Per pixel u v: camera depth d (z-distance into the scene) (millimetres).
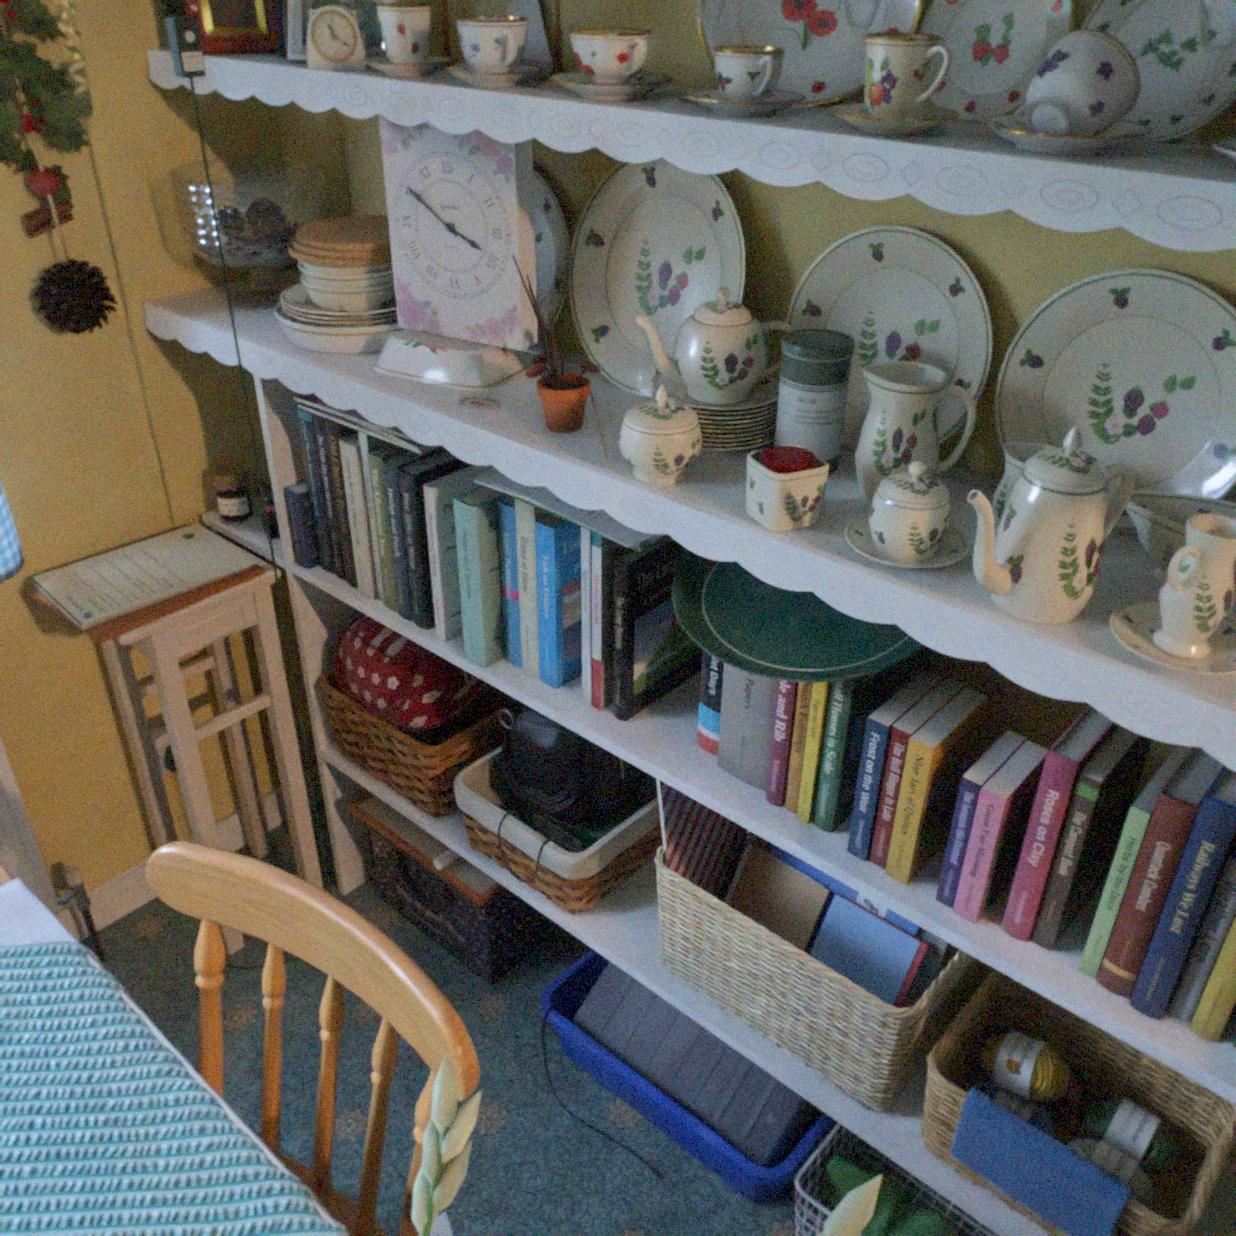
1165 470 1137
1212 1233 1346
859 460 1209
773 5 1236
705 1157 1801
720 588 1338
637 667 1514
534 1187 1790
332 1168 1815
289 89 1533
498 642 1651
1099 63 901
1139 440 1146
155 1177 990
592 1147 1850
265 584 1927
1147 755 1300
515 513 1513
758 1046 1568
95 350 1841
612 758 1746
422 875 2156
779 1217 1752
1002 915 1239
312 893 1112
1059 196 917
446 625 1696
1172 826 1030
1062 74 909
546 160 1565
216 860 1157
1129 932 1106
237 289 1939
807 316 1349
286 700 2068
